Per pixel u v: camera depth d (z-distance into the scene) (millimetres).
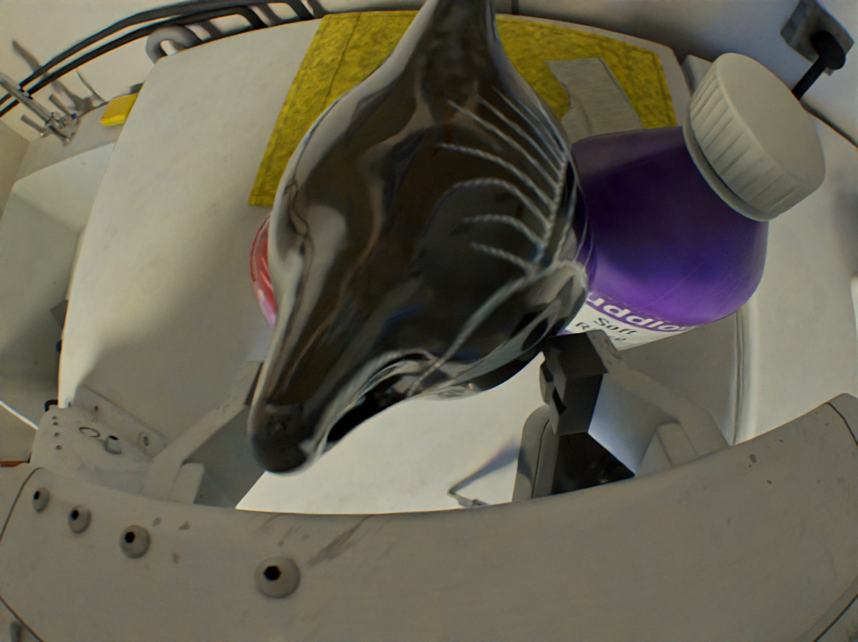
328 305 58
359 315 59
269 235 87
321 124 80
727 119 60
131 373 309
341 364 55
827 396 240
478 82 70
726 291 108
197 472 62
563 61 324
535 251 70
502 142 68
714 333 271
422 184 66
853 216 267
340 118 76
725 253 96
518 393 279
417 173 67
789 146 54
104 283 332
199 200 335
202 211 332
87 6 295
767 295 270
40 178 566
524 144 69
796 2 174
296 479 280
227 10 379
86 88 497
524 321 74
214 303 313
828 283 261
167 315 316
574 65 321
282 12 430
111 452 251
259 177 328
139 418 301
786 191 58
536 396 277
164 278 323
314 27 370
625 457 76
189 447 67
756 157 58
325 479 279
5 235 560
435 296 66
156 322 316
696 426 58
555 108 316
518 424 275
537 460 212
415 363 70
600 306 146
